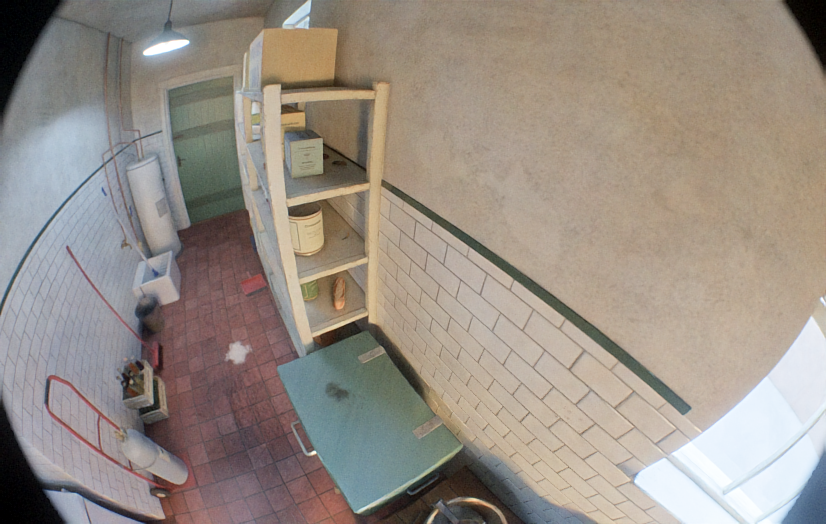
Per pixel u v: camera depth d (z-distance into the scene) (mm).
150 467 663
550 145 462
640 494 388
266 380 1741
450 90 606
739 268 226
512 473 830
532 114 467
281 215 799
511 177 557
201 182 3081
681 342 331
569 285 515
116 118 1375
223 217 3494
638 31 240
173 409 1284
